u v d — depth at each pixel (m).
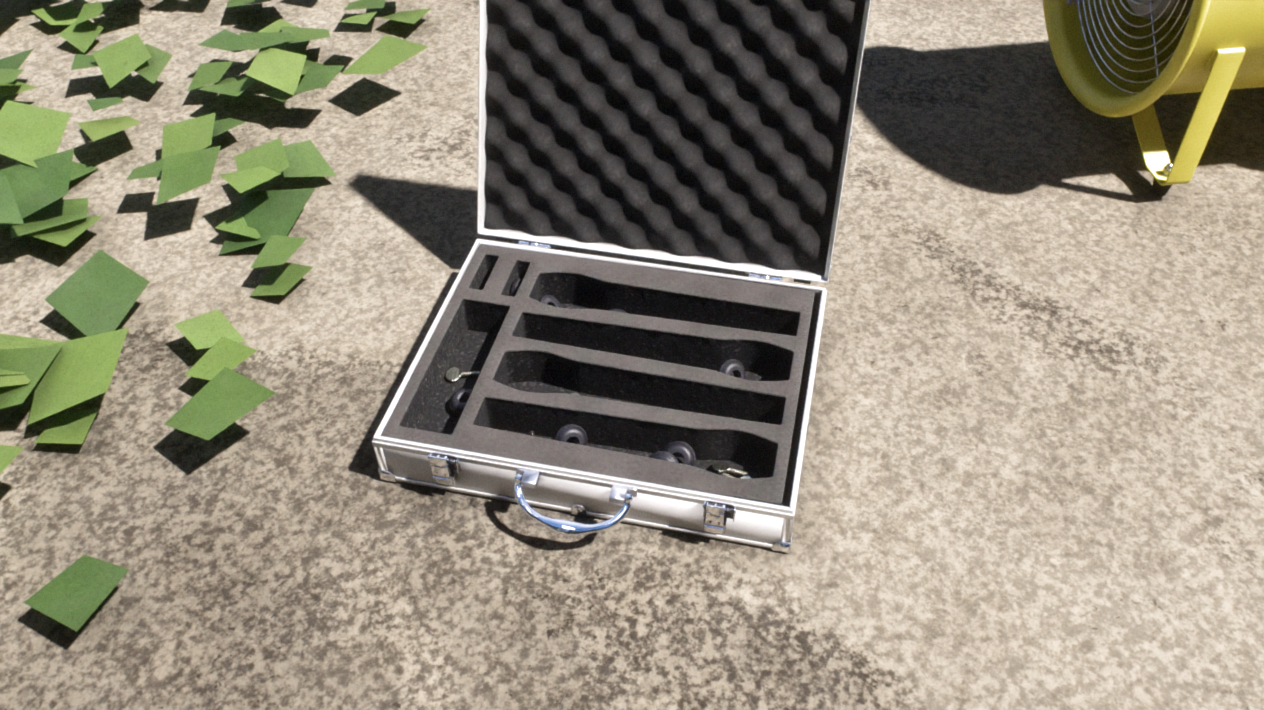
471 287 1.117
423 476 0.982
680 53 1.051
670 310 1.120
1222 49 1.154
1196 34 1.111
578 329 1.082
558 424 1.004
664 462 0.941
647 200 1.118
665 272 1.123
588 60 1.068
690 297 1.101
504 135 1.122
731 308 1.098
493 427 1.026
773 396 1.001
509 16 1.071
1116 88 1.322
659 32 1.049
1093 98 1.314
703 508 0.925
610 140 1.099
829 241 1.114
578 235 1.145
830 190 1.075
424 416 1.035
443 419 1.036
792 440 1.017
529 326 1.093
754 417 1.026
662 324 1.066
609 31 1.057
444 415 1.039
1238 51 1.155
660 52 1.056
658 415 0.980
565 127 1.099
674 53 1.051
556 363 1.046
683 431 0.976
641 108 1.077
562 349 1.041
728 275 1.117
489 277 1.117
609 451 0.949
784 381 1.011
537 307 1.084
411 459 0.968
